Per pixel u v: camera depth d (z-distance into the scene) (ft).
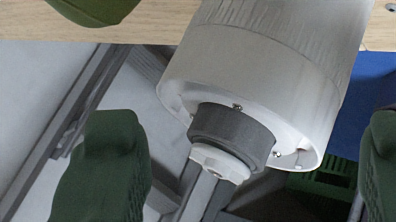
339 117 2.342
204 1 0.646
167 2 1.159
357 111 2.213
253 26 0.561
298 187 4.733
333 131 2.501
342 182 5.573
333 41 0.579
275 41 0.551
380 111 0.481
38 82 3.390
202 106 0.596
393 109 1.740
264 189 5.078
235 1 0.592
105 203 0.427
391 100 1.739
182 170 4.292
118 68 3.518
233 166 0.564
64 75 3.531
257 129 0.565
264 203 5.069
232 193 4.498
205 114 0.580
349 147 2.574
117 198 0.431
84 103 3.636
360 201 1.566
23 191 3.065
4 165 3.202
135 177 0.468
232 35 0.561
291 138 0.566
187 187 3.971
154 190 3.739
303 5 0.577
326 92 0.560
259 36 0.553
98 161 0.479
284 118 0.518
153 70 3.881
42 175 3.383
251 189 4.933
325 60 0.565
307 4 0.579
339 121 2.377
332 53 0.575
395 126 0.459
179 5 1.145
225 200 4.429
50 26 1.659
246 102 0.547
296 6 0.575
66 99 3.432
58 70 3.499
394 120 0.465
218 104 0.579
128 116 0.500
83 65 3.643
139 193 0.482
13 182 3.146
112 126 0.485
